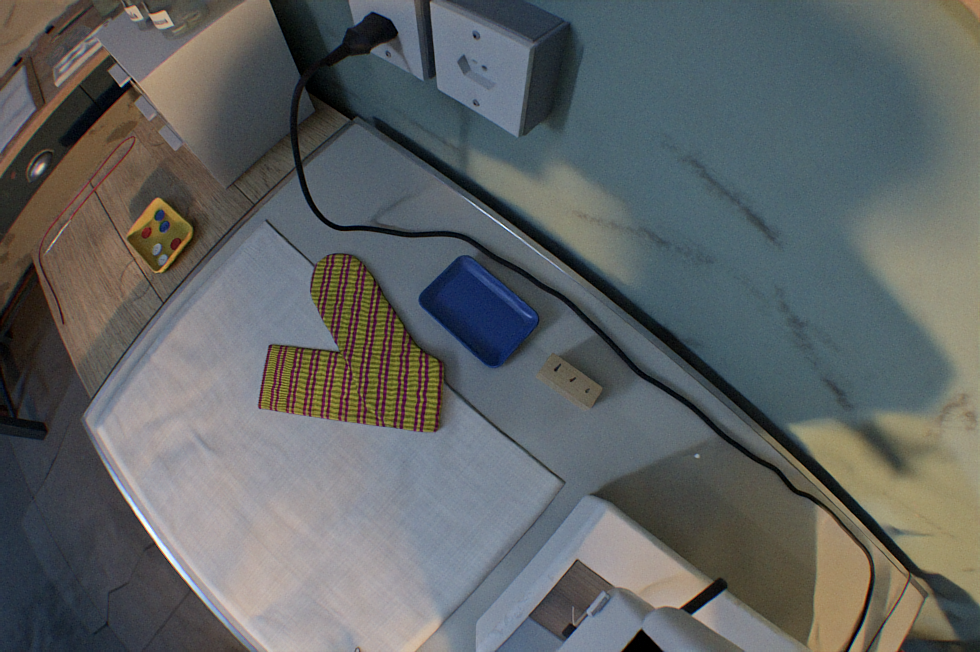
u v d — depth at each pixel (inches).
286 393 15.79
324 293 17.04
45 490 38.19
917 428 9.63
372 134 19.77
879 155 5.99
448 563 14.40
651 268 15.24
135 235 18.53
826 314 10.23
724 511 15.18
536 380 16.57
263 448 15.30
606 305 17.56
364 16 11.35
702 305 14.62
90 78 24.58
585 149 12.70
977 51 2.93
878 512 14.47
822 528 14.86
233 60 14.78
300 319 16.85
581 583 11.78
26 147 22.28
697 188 10.70
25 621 30.78
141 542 38.13
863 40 4.63
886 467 12.15
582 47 9.49
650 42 8.09
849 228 7.80
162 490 14.47
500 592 14.21
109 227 18.95
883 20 4.04
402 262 17.80
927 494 10.78
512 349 16.34
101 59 23.76
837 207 7.70
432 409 15.66
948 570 11.79
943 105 4.13
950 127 4.27
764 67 6.65
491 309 17.17
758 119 7.71
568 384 15.53
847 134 6.29
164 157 20.33
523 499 15.18
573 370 15.68
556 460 15.71
